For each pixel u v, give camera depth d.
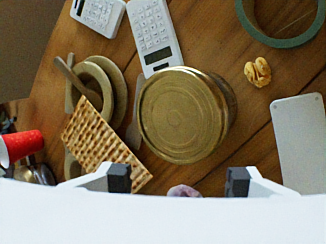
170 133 0.274
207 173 0.353
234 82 0.304
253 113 0.299
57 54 0.483
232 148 0.324
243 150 0.316
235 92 0.306
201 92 0.244
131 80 0.391
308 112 0.252
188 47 0.328
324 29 0.231
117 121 0.409
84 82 0.427
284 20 0.254
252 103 0.297
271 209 0.072
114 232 0.063
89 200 0.077
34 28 1.223
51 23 1.290
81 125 0.416
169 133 0.275
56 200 0.076
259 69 0.271
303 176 0.267
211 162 0.345
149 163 0.407
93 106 0.422
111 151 0.395
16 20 1.094
